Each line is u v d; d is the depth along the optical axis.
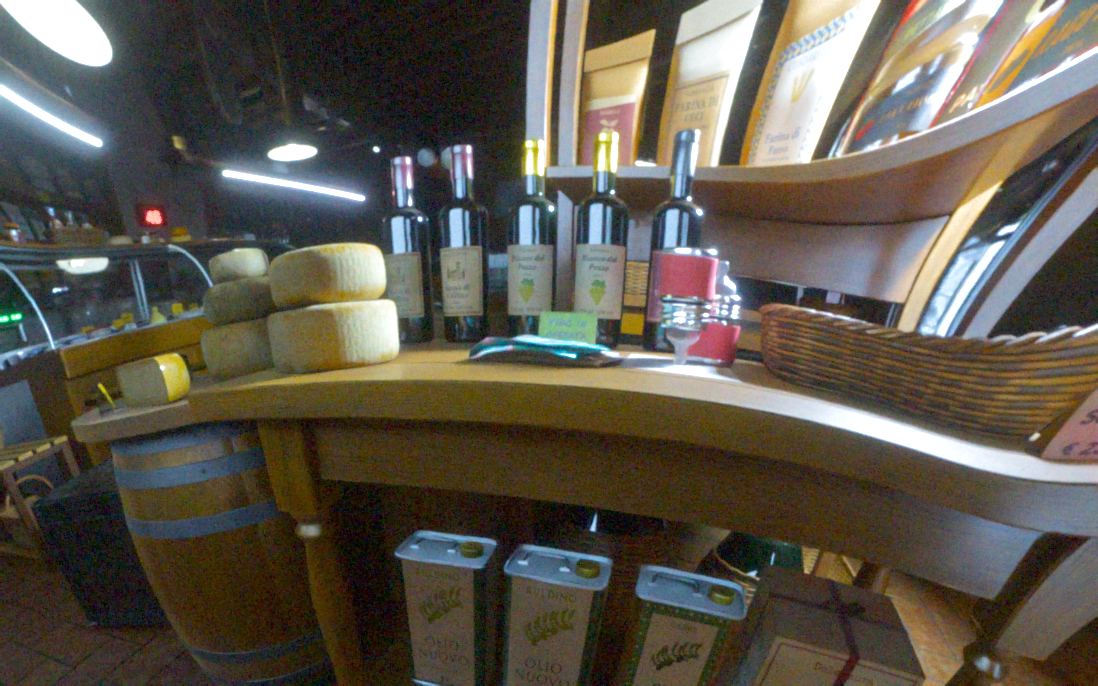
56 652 1.274
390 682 0.854
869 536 0.364
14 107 2.237
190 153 3.133
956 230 0.571
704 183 0.527
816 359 0.408
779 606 0.562
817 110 0.507
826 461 0.293
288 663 0.976
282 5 2.470
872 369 0.379
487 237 0.586
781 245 0.680
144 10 1.857
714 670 0.603
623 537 1.002
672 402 0.315
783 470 0.366
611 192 0.482
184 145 3.096
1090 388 0.316
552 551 0.681
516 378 0.364
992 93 0.433
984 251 2.240
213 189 3.541
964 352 0.324
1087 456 0.274
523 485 0.473
